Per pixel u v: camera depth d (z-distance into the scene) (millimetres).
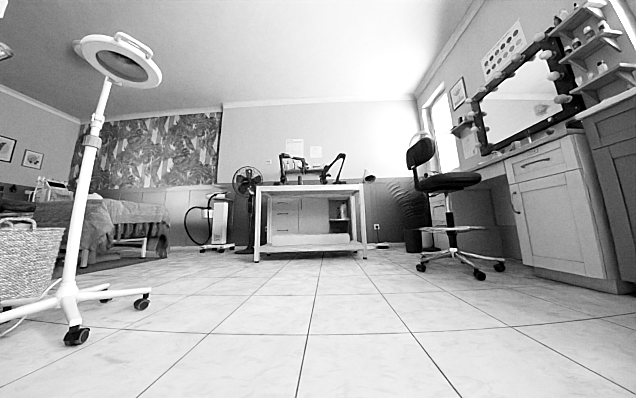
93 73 2332
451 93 2218
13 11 1425
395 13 1838
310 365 422
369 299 803
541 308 627
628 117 611
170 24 1838
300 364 426
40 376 342
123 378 367
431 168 2786
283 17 1857
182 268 1499
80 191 632
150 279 1163
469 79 1926
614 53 847
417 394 333
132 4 1608
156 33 1915
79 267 1467
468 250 1601
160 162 3168
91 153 665
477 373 371
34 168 2715
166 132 3265
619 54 828
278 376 389
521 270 1131
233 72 2534
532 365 376
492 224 1631
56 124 3001
